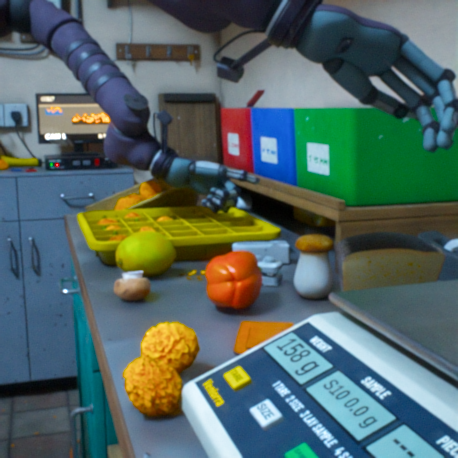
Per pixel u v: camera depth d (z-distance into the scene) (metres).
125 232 1.200
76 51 1.226
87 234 1.123
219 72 0.682
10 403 2.413
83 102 2.452
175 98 2.604
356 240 0.840
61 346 2.414
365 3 1.518
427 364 0.434
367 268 0.830
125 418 0.549
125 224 1.244
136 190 1.640
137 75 2.644
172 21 2.646
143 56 2.623
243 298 0.805
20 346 2.371
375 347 0.466
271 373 0.481
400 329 0.447
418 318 0.470
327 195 1.088
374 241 0.825
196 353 0.626
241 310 0.841
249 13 0.600
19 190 2.275
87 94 2.452
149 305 0.865
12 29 1.301
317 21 0.594
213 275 0.810
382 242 0.821
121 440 0.548
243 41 2.408
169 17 2.639
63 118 2.442
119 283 0.869
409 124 1.015
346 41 0.608
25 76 2.524
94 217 1.367
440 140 0.614
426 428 0.362
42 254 2.336
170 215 1.342
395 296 0.525
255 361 0.507
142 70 2.646
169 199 1.446
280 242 1.095
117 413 0.567
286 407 0.434
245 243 1.089
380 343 0.473
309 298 0.892
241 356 0.525
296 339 0.513
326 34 0.600
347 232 1.004
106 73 1.198
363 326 0.511
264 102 2.228
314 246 0.862
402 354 0.452
